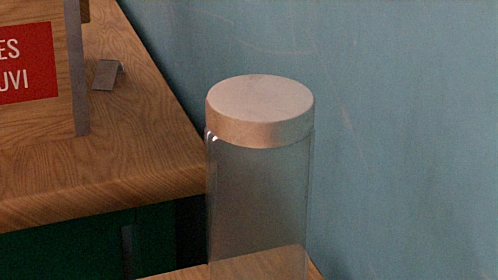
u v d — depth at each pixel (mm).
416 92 387
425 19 370
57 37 728
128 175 702
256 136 374
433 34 365
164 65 1012
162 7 977
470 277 361
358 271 485
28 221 680
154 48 1066
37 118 753
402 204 417
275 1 570
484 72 330
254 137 375
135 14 1184
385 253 445
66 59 739
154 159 730
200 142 762
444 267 382
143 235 765
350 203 484
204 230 903
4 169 715
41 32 720
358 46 445
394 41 403
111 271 830
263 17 601
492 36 321
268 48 599
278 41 575
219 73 749
